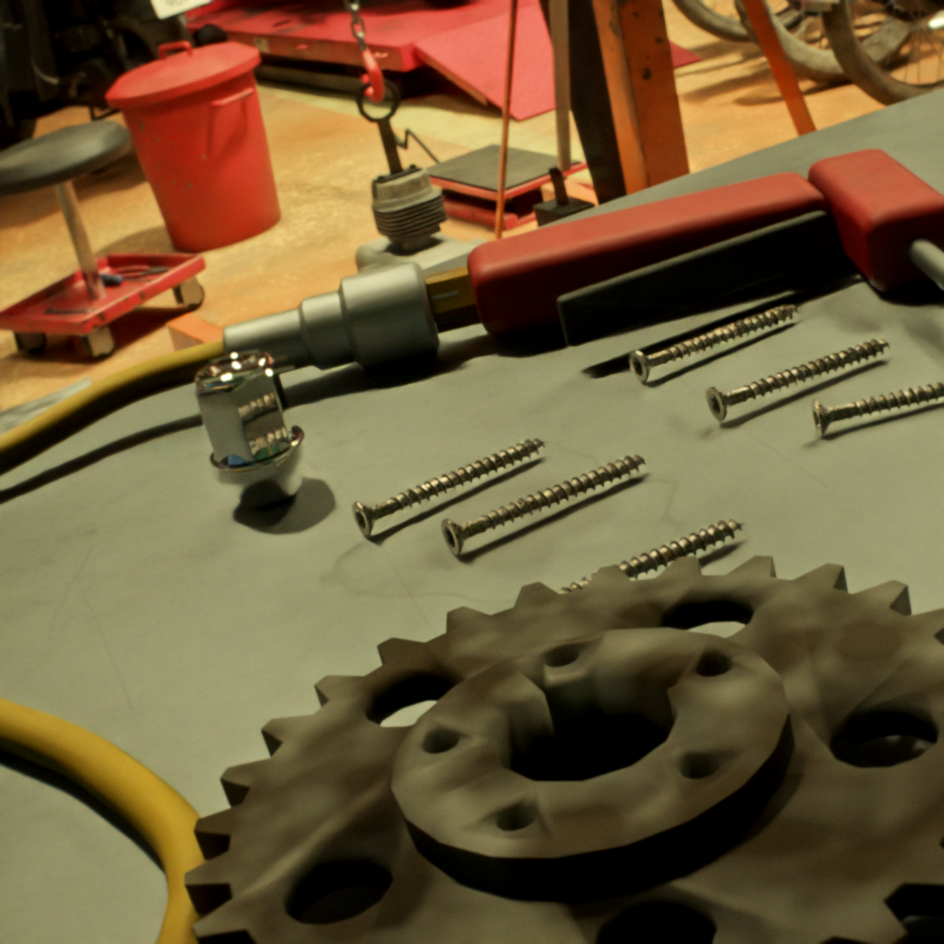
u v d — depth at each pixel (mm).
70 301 3779
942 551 335
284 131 5343
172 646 369
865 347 421
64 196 3628
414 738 271
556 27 1767
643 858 239
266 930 246
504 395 456
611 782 249
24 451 473
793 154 602
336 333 482
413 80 5362
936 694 263
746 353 446
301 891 259
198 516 429
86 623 389
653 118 2052
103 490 460
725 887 234
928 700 262
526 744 275
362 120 5213
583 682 276
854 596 295
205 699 345
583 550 368
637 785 247
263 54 6335
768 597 301
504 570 368
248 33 6162
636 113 2039
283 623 368
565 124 2015
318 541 401
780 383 413
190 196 4146
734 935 224
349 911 273
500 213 2022
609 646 284
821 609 293
